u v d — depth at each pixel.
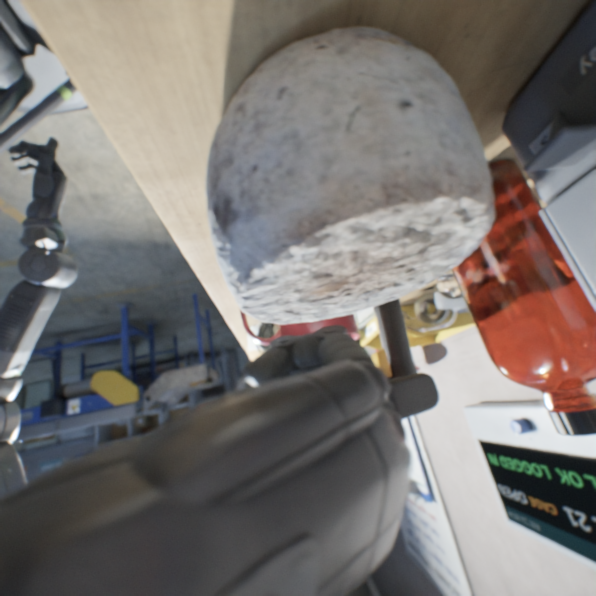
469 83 0.170
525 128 0.173
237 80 0.142
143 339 3.378
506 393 0.651
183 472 0.058
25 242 0.524
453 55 0.153
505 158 0.240
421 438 1.091
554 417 0.219
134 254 1.814
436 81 0.115
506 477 0.634
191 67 0.133
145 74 0.132
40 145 0.537
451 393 0.861
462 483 0.891
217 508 0.058
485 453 0.688
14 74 0.585
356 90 0.105
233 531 0.058
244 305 0.154
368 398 0.078
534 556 0.658
